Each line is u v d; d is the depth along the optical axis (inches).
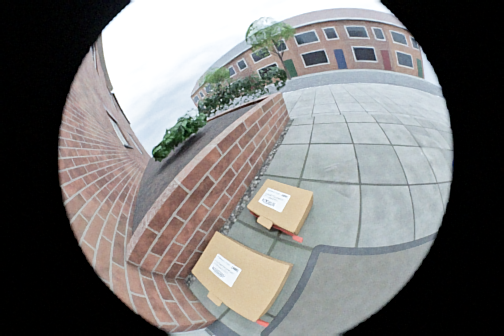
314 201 16.21
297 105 57.19
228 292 6.02
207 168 17.00
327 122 32.22
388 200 8.15
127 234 7.98
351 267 5.40
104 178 10.20
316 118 37.22
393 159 11.26
